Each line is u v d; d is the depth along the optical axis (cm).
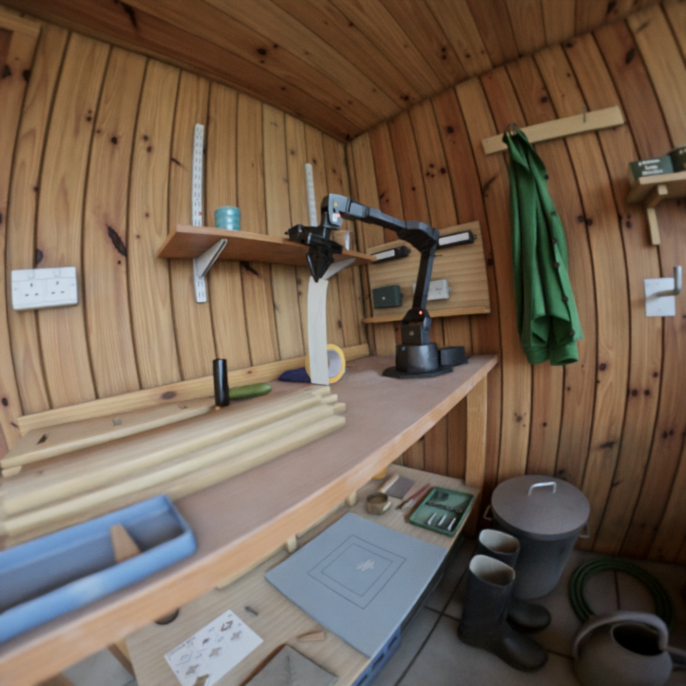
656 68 36.5
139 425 40.6
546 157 69.9
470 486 101.8
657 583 48.2
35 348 40.6
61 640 7.5
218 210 63.2
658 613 39.5
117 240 54.3
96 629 9.2
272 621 50.9
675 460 55.0
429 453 122.4
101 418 45.4
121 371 56.8
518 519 68.4
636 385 64.2
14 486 15.2
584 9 37.5
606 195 60.5
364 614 51.2
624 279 62.9
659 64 35.5
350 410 50.8
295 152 98.9
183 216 67.6
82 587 9.9
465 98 81.0
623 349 66.3
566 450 82.4
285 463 31.8
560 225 71.5
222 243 61.1
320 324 70.5
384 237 120.6
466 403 107.7
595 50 45.4
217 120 71.1
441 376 70.4
